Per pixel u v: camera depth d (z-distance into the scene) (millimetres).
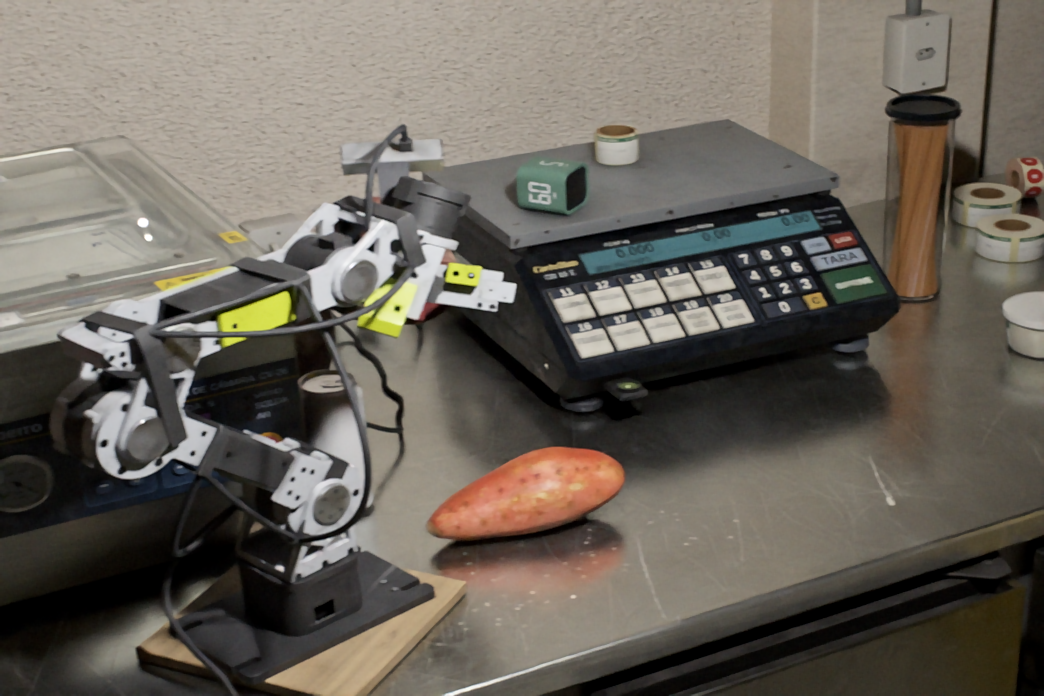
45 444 1736
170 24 2266
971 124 2787
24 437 1723
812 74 2616
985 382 2199
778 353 2289
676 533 1908
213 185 2382
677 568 1847
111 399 1495
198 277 1759
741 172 2304
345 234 1694
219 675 1656
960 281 2473
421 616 1757
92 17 2219
